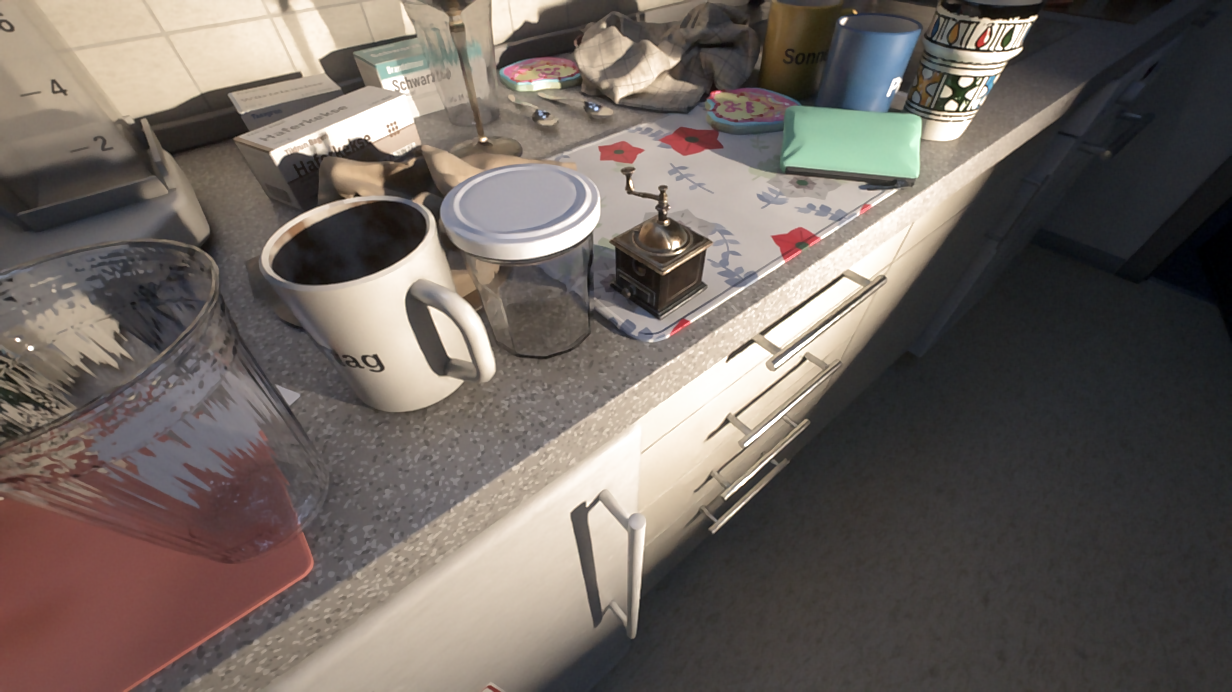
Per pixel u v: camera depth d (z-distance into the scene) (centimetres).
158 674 18.4
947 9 42.1
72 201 33.1
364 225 25.4
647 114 55.5
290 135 40.1
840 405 109.7
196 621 19.5
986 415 132.8
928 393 138.5
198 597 20.1
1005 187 86.1
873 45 43.5
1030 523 111.8
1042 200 106.6
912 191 42.2
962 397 137.3
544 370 28.7
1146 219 160.6
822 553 108.2
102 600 20.1
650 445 45.8
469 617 31.7
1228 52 131.9
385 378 24.1
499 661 41.6
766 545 109.7
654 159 47.1
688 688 91.5
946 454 124.8
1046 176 88.9
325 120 42.1
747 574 105.5
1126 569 104.4
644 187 43.3
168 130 49.6
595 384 27.9
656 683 92.2
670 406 43.4
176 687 18.1
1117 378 140.7
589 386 27.8
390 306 21.2
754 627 98.4
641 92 59.1
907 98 49.2
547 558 34.7
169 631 19.3
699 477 64.9
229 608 19.8
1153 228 160.3
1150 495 115.8
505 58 67.5
